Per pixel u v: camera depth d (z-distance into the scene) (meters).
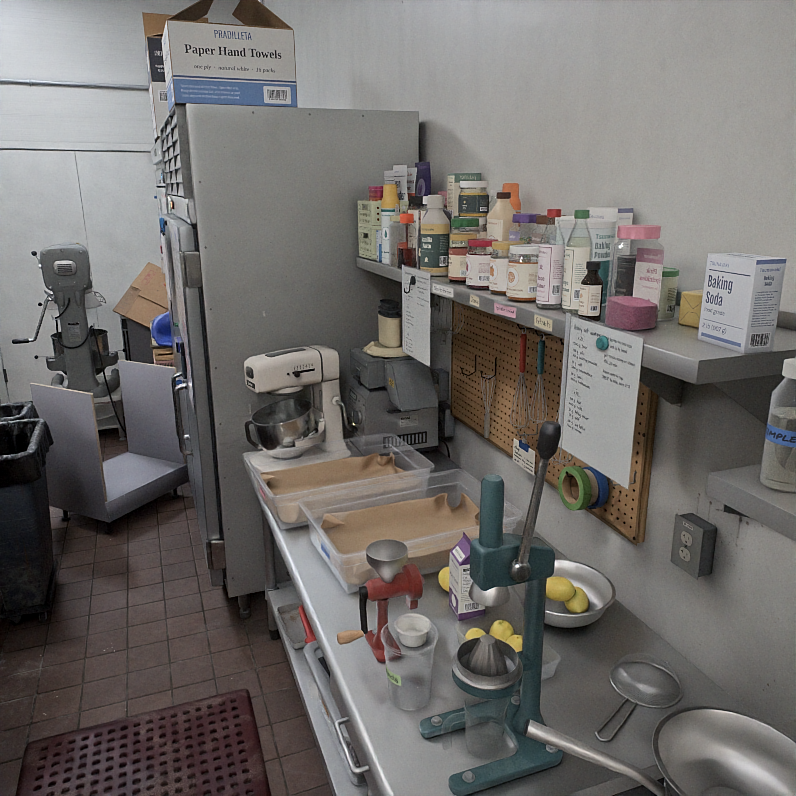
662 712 1.408
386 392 2.609
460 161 2.534
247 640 2.948
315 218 2.694
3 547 2.923
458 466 2.626
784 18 1.274
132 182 6.051
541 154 2.039
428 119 2.760
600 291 1.393
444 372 2.821
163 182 3.824
